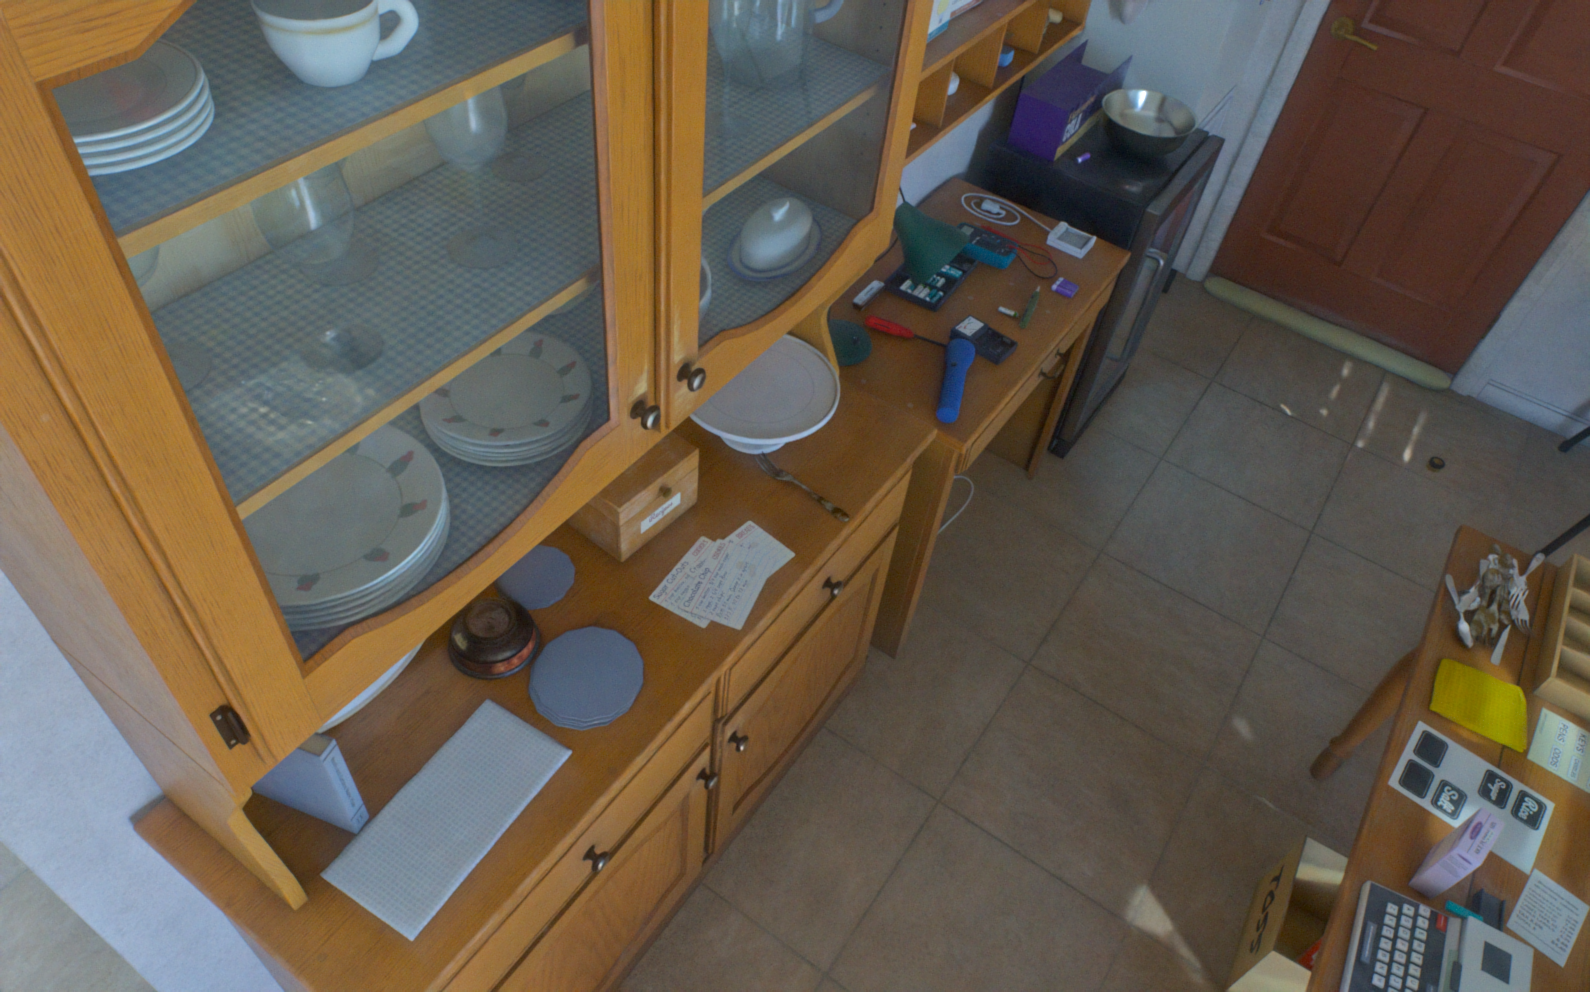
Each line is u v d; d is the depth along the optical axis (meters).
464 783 1.403
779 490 1.817
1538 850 1.567
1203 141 2.783
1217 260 3.742
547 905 1.443
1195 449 3.211
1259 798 2.432
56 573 0.853
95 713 1.217
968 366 2.135
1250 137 3.421
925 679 2.565
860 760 2.403
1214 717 2.569
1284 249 3.586
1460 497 3.176
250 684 0.914
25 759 1.166
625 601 1.631
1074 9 2.257
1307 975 1.942
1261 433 3.289
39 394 0.658
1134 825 2.357
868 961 2.106
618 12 0.898
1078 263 2.469
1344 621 2.810
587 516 1.664
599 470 1.241
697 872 2.058
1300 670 2.688
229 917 1.272
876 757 2.412
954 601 2.734
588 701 1.499
